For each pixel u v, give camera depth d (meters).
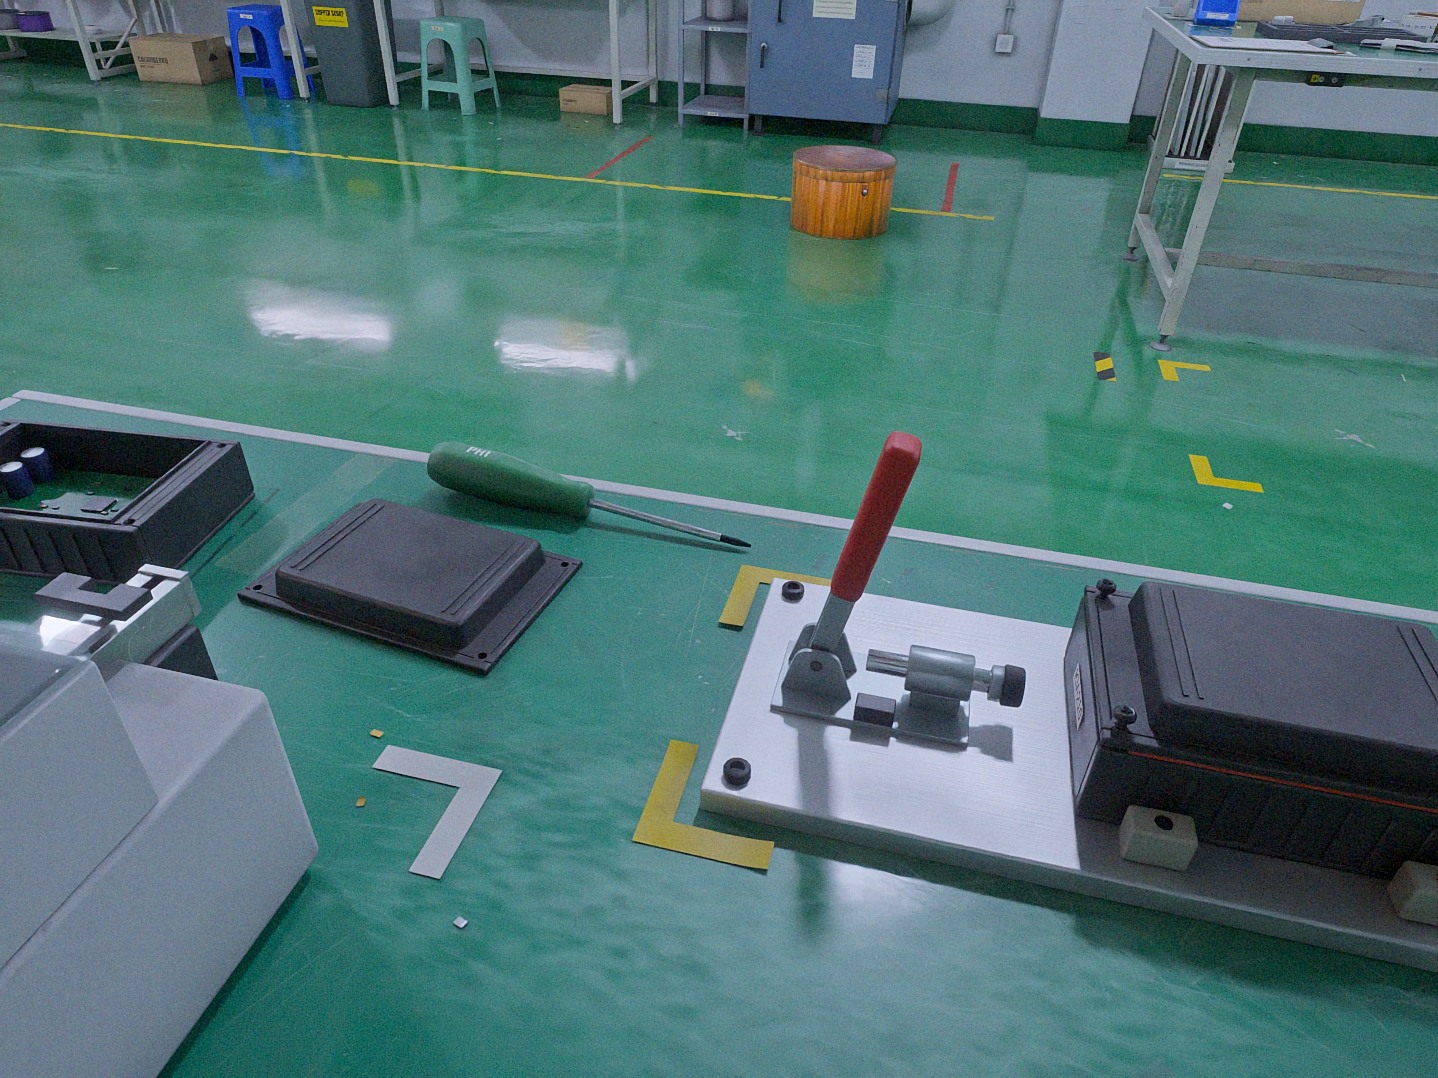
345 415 2.305
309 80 5.742
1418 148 4.889
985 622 0.436
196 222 3.549
